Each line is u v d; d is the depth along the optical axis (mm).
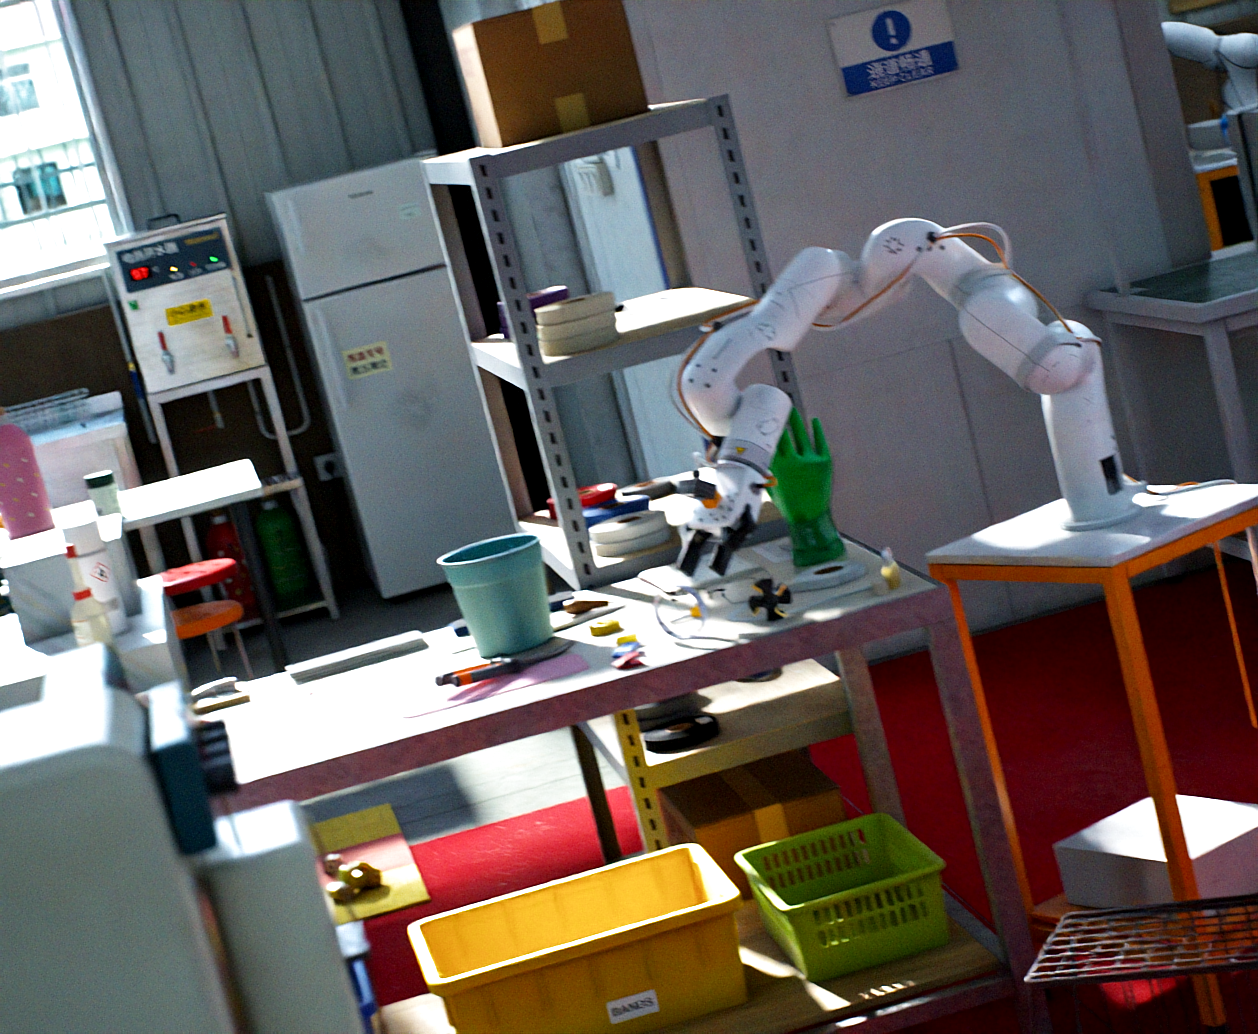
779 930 4304
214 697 4365
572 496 4571
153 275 9333
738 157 4550
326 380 9142
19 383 9609
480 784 6662
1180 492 4281
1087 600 7006
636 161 6677
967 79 6795
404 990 5250
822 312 4270
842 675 4642
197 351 9390
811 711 4746
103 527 4968
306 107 9801
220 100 9747
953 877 5122
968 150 6818
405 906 5779
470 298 5243
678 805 4871
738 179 4554
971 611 6964
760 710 4839
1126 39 6848
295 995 1449
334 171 9845
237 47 9734
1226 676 6005
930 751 5989
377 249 9118
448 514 9266
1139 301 6513
